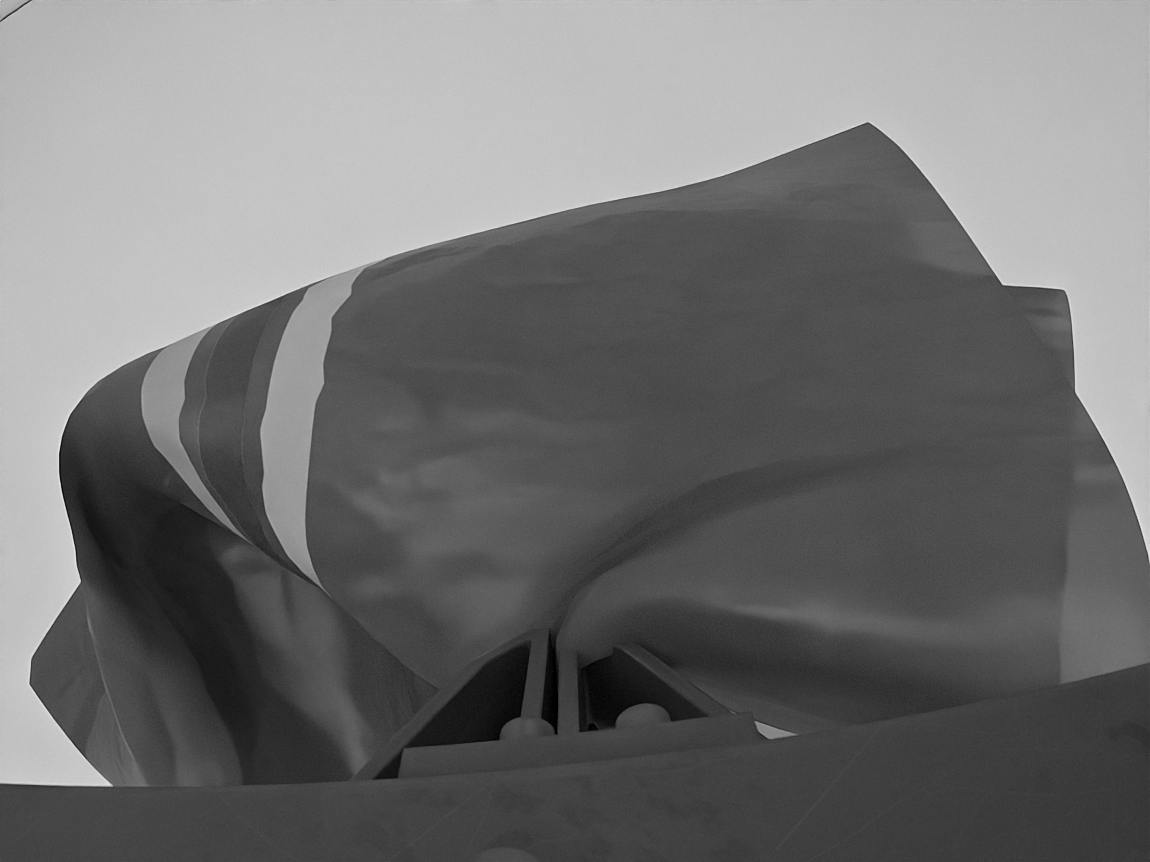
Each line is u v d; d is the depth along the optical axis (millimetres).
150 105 354
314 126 316
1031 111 249
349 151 304
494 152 287
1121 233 223
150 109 352
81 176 342
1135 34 257
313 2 361
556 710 100
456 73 312
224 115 334
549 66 302
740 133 268
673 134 273
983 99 255
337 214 289
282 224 293
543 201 271
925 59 268
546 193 273
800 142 261
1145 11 262
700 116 275
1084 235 225
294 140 314
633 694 95
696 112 276
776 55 282
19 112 389
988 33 269
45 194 343
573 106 289
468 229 272
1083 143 240
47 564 249
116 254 309
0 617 244
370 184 293
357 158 301
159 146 336
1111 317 212
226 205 306
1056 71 255
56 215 333
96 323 294
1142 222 223
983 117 252
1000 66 261
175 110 346
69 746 219
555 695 102
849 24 283
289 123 320
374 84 320
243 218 300
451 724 89
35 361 293
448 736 89
